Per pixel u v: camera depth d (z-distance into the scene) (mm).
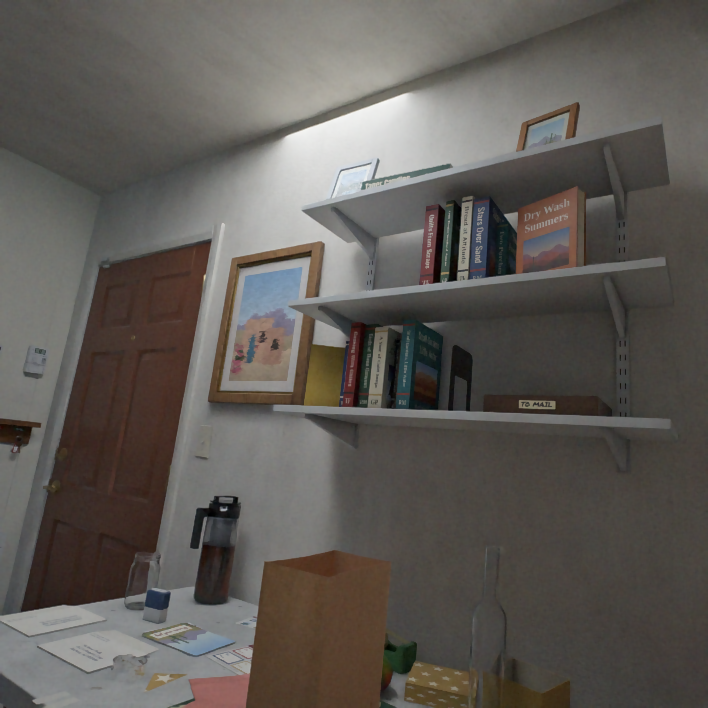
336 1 1446
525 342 1287
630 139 1030
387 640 1208
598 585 1076
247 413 1768
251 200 2041
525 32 1481
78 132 2213
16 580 2293
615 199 1159
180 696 929
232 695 948
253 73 1756
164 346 2131
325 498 1506
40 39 1706
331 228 1572
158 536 1854
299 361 1654
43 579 2225
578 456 1157
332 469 1517
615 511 1091
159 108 1995
